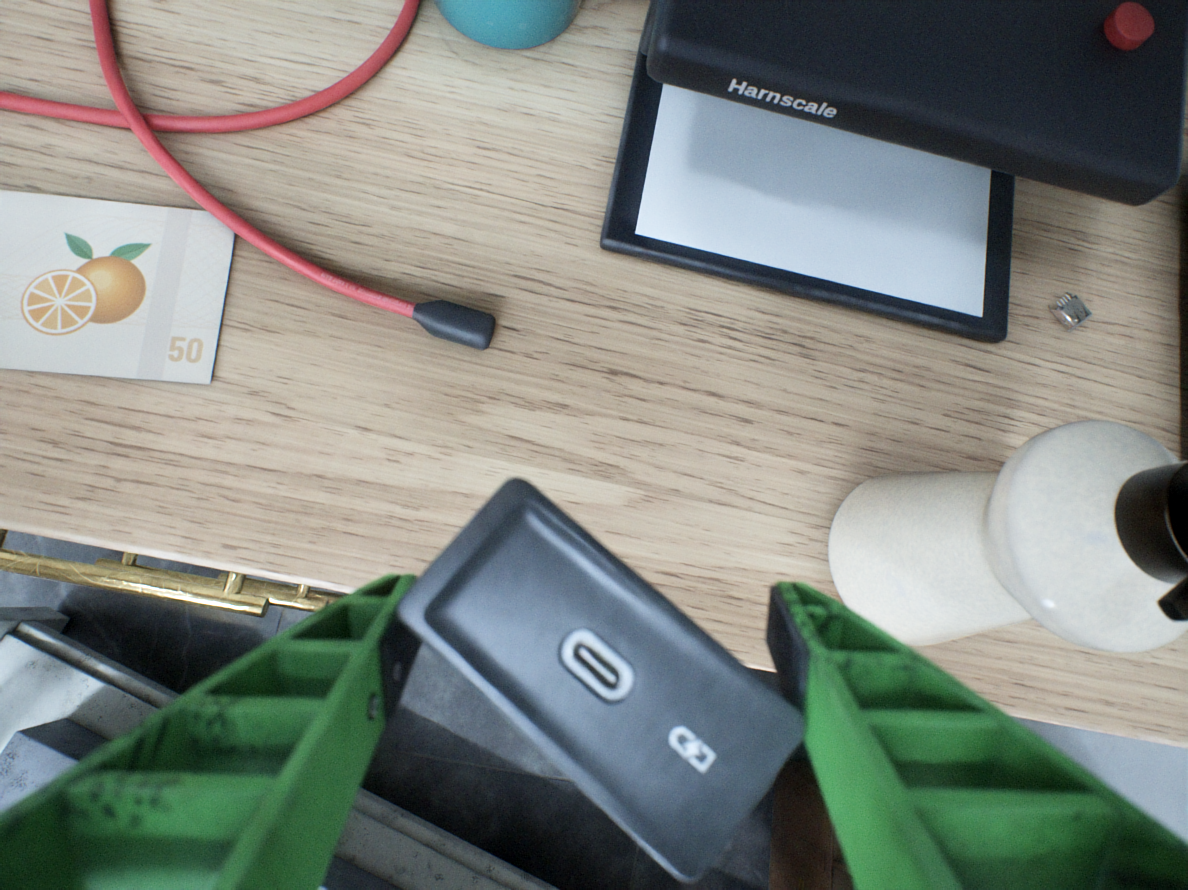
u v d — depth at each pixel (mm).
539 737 99
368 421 311
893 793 74
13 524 284
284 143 333
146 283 309
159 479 294
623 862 1118
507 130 350
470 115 349
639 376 333
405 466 309
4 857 68
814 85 255
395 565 300
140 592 400
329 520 300
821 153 358
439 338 323
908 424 347
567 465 319
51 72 324
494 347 326
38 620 990
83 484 290
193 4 341
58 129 319
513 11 333
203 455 299
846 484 336
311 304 319
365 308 322
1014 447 352
